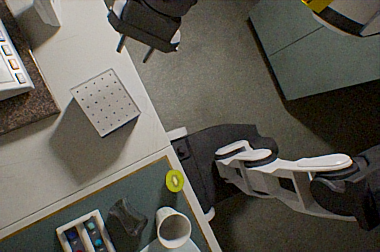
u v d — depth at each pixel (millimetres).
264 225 1689
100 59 620
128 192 611
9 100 525
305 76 1482
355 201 561
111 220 593
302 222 1789
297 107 1873
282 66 1614
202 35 1675
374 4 323
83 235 558
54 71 584
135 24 357
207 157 1422
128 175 615
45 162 561
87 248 559
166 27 359
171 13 320
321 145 1912
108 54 628
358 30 355
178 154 1326
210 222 1568
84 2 621
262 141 1364
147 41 381
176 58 1600
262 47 1808
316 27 1282
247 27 1797
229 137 1479
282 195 831
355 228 1942
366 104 2110
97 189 590
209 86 1656
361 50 1132
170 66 1582
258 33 1679
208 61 1671
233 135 1489
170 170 650
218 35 1714
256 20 1643
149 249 614
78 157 583
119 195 604
